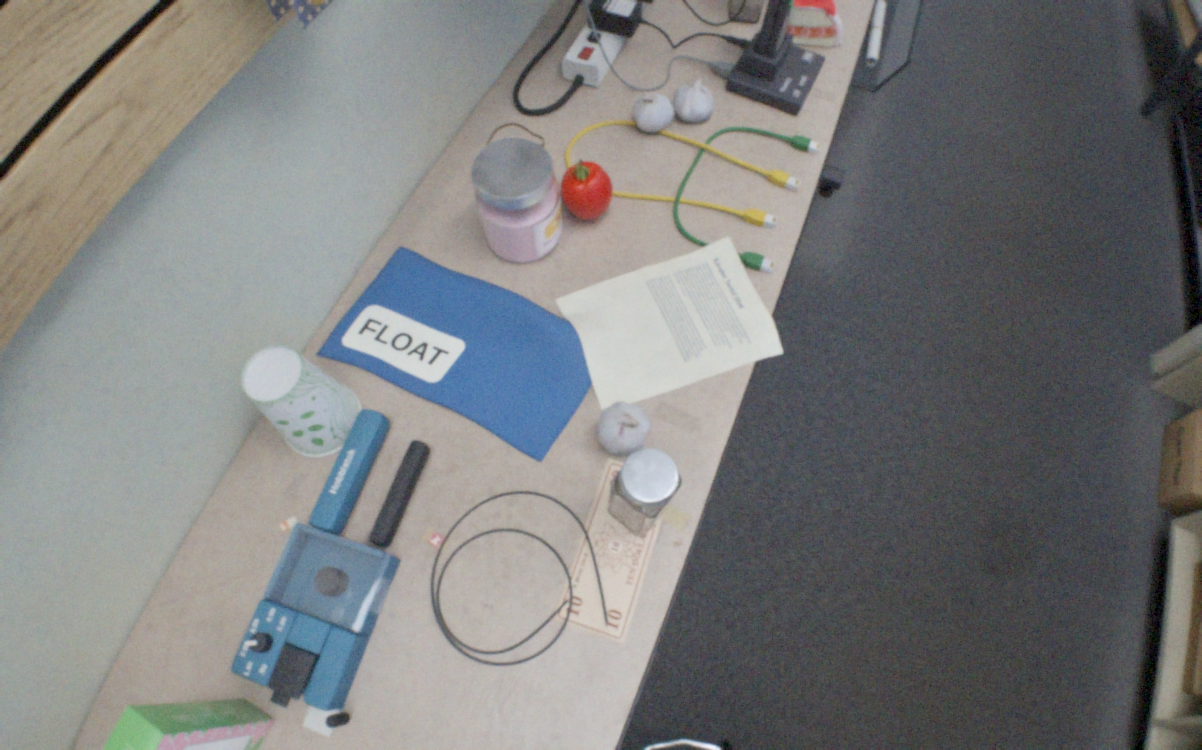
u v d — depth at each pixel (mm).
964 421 1610
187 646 509
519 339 625
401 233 694
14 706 393
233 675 501
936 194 1933
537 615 531
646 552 554
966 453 1572
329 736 481
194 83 372
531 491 573
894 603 1416
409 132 668
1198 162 1850
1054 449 1581
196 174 427
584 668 514
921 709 1319
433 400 606
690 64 820
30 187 294
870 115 2072
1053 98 2166
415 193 718
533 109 766
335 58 515
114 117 328
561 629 524
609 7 769
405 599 533
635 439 562
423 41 624
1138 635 1379
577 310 654
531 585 541
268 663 476
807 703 1325
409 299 645
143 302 423
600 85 798
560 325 621
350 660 486
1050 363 1689
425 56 638
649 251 690
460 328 636
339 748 482
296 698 464
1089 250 1865
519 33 813
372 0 527
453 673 510
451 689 505
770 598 1417
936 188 1943
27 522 380
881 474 1545
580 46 779
